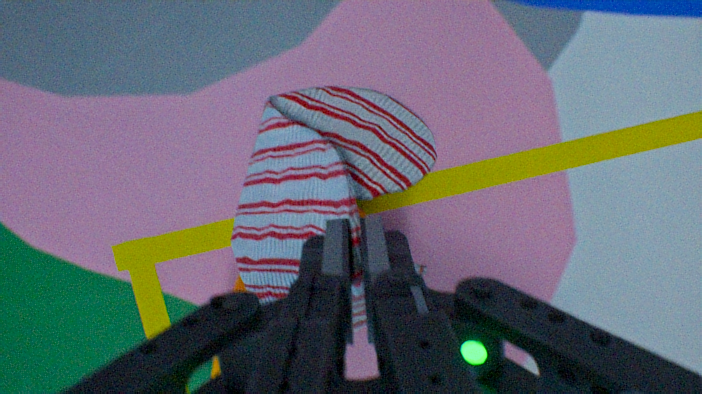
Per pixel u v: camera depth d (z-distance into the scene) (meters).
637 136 0.233
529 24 0.230
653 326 0.242
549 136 0.234
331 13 0.230
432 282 0.241
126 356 0.100
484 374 0.114
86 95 0.234
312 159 0.188
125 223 0.240
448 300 0.119
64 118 0.235
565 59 0.231
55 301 0.243
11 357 0.246
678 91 0.232
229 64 0.233
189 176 0.237
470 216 0.238
